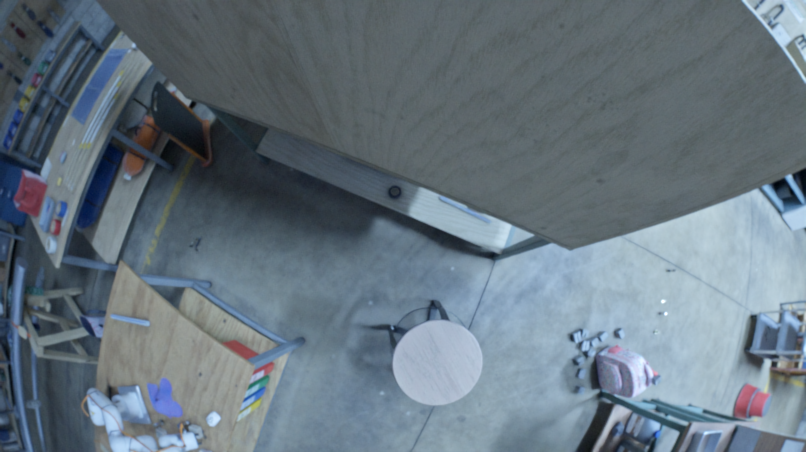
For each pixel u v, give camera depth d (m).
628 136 0.385
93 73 1.297
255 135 2.019
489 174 0.734
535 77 0.380
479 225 1.691
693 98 0.252
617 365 1.445
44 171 1.100
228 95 0.905
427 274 1.820
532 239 1.245
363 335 1.725
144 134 1.650
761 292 1.774
